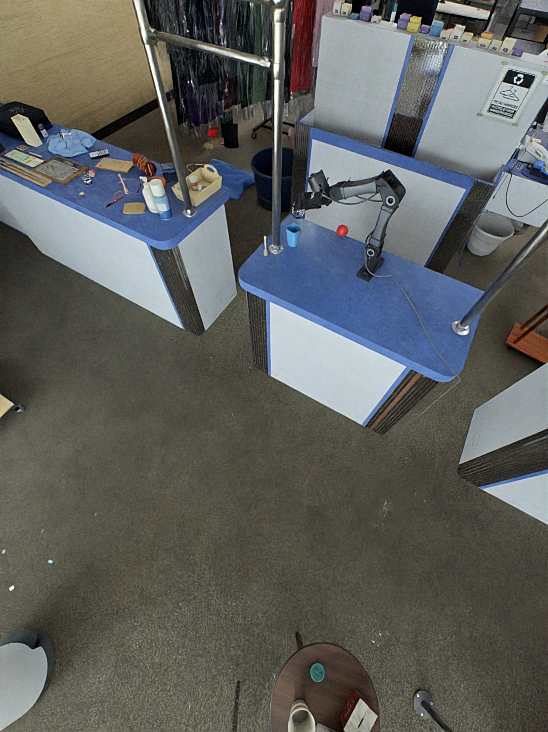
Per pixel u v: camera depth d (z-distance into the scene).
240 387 2.243
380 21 1.992
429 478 1.971
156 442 2.034
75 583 1.652
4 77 2.828
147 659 1.512
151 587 1.655
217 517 1.830
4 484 1.880
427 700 1.461
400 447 2.063
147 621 1.584
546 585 1.705
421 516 1.862
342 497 1.902
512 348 2.475
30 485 1.883
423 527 1.833
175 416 2.123
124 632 1.560
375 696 1.132
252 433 2.081
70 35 3.099
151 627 1.573
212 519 1.824
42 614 1.583
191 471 1.952
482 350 2.457
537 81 1.769
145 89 4.019
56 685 1.454
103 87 3.584
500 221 2.894
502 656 1.552
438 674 1.514
